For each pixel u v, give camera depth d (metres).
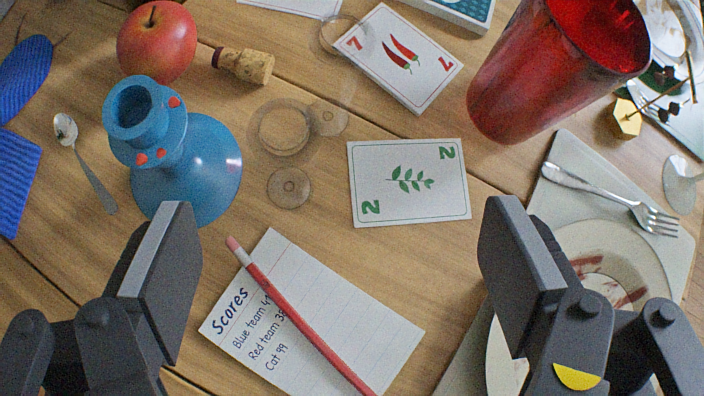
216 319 0.283
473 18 0.357
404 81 0.341
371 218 0.318
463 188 0.333
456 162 0.337
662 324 0.066
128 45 0.260
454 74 0.349
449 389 0.293
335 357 0.282
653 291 0.314
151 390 0.051
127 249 0.092
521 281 0.088
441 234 0.324
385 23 0.351
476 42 0.367
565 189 0.341
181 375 0.276
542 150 0.352
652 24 0.405
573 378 0.054
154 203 0.288
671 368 0.057
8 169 0.272
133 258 0.084
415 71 0.344
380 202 0.321
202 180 0.292
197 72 0.325
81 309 0.068
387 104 0.341
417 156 0.333
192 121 0.306
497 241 0.103
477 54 0.364
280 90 0.331
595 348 0.064
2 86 0.280
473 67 0.360
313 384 0.282
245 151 0.317
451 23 0.368
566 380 0.053
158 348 0.081
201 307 0.288
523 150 0.349
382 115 0.338
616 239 0.317
